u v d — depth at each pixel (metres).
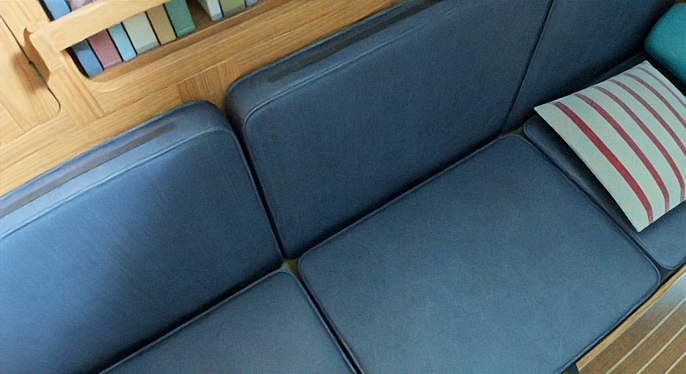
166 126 0.640
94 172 0.607
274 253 1.006
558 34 0.992
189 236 0.778
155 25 0.592
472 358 0.886
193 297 0.929
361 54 0.701
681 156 0.979
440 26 0.752
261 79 0.680
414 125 0.919
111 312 0.806
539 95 1.171
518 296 0.945
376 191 1.046
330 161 0.847
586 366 1.273
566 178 1.092
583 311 0.929
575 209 1.045
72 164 0.615
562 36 1.007
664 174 0.967
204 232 0.794
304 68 0.689
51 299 0.693
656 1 1.154
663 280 1.047
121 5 0.503
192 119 0.646
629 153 0.994
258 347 0.910
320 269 0.993
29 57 0.502
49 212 0.587
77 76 0.556
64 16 0.482
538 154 1.128
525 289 0.952
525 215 1.036
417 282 0.965
